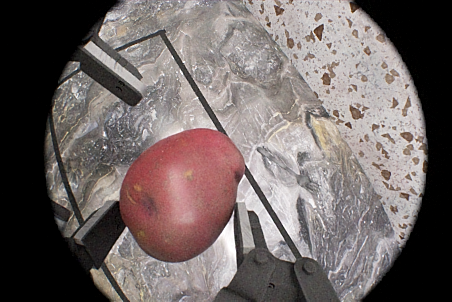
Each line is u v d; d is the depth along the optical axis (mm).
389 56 290
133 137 410
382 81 334
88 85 416
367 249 450
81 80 415
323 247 430
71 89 405
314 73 492
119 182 382
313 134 498
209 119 454
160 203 75
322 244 431
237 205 100
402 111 323
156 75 456
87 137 389
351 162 502
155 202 76
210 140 95
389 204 463
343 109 468
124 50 457
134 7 499
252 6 548
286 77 527
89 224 75
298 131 492
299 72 541
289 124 491
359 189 487
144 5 506
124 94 88
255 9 545
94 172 376
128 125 414
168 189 77
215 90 475
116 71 75
